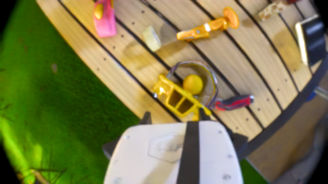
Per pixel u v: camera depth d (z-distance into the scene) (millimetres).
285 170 1253
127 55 397
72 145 1640
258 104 375
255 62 346
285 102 356
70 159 1760
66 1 375
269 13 278
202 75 381
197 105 341
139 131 140
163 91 365
